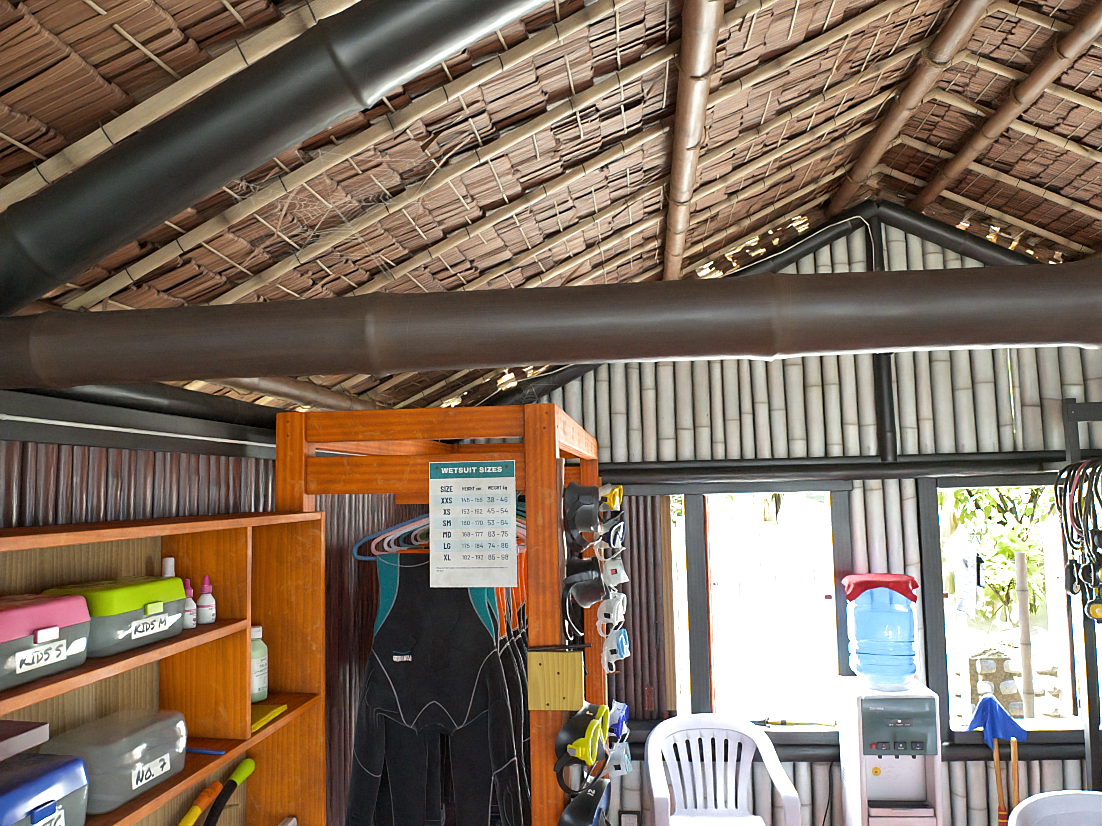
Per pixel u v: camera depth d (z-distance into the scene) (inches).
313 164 53.05
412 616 76.97
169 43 38.22
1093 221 121.11
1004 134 110.66
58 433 48.82
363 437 72.72
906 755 117.83
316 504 89.11
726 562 219.02
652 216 100.07
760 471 134.79
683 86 63.62
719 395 139.14
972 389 133.91
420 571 77.21
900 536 132.68
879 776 118.04
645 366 141.32
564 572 68.79
